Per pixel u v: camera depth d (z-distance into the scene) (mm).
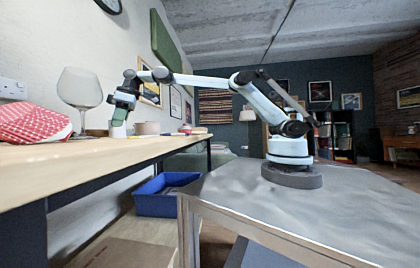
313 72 2792
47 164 59
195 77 396
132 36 977
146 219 715
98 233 657
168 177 1114
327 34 2014
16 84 386
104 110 718
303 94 2816
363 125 2652
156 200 719
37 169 56
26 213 67
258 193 286
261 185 328
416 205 229
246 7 1549
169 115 1622
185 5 1558
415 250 144
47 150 83
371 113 2634
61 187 64
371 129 2415
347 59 2703
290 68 2857
